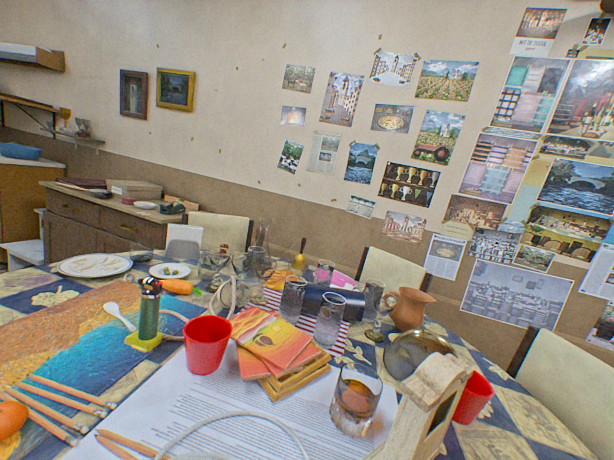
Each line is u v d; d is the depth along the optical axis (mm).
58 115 2103
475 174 1255
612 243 1136
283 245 1642
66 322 596
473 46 1184
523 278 1259
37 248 1913
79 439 382
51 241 1720
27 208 2009
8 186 1880
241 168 1654
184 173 1800
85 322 607
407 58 1272
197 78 1655
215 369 542
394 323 875
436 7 1206
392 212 1403
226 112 1627
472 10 1166
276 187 1597
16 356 489
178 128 1759
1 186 1847
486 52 1173
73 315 622
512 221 1237
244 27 1508
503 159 1211
